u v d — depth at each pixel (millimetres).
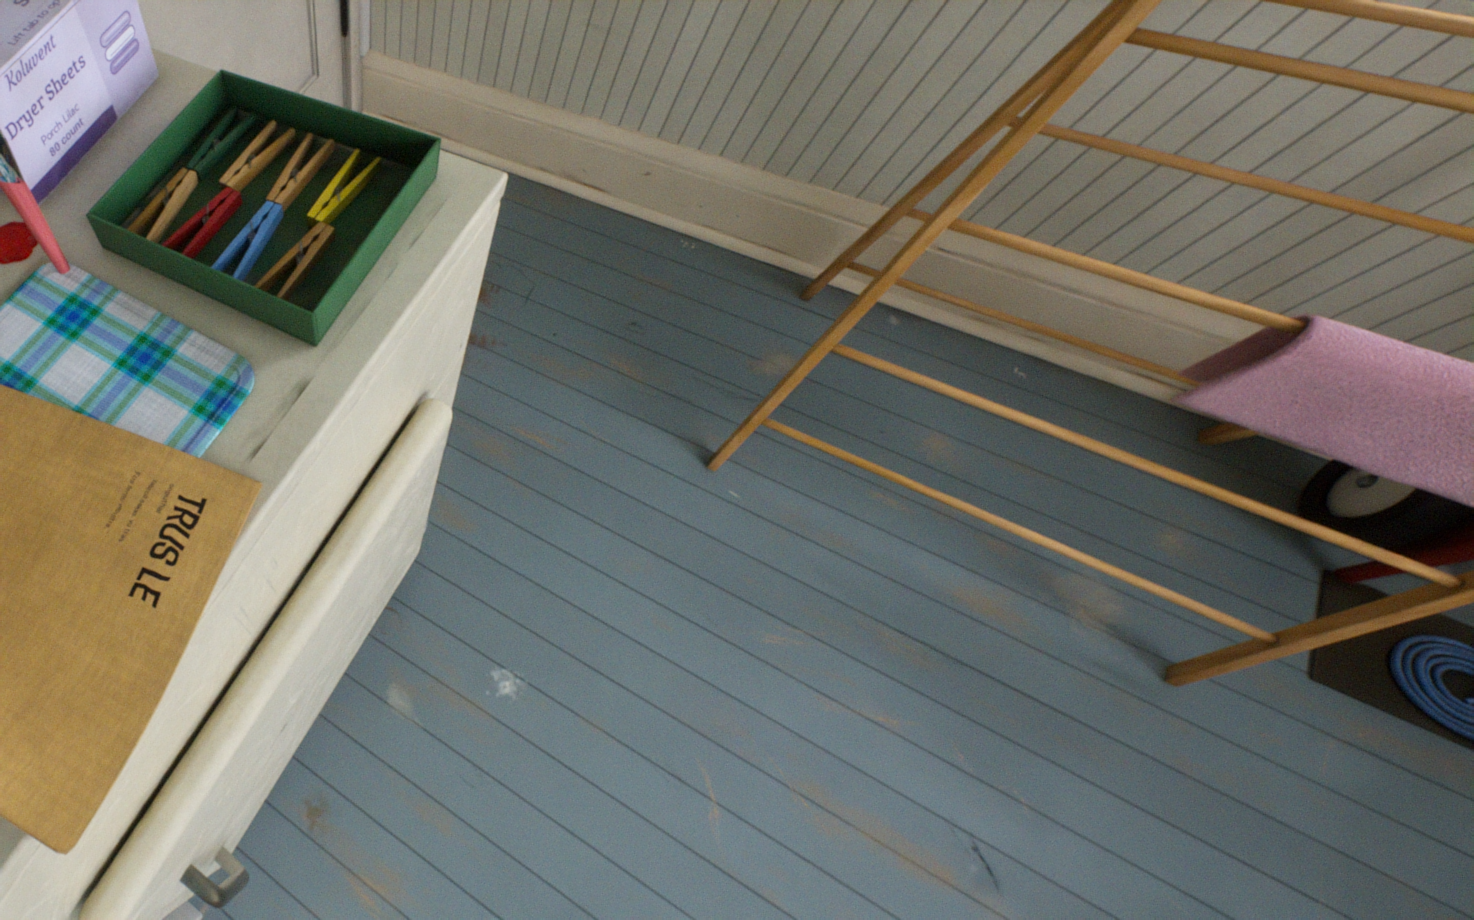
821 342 1022
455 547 1282
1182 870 941
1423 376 695
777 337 1387
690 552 1220
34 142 503
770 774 1055
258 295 424
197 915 1026
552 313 1485
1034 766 1015
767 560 1196
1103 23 759
